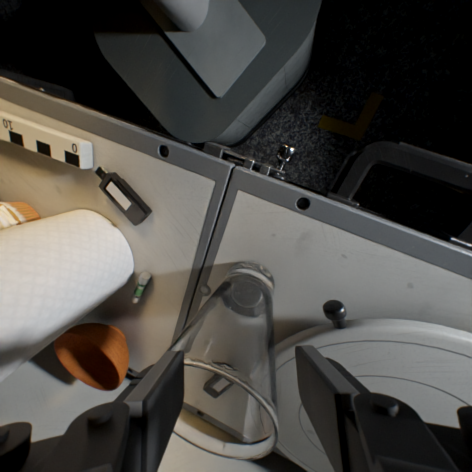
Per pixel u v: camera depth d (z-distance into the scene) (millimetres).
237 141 752
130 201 232
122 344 313
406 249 184
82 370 342
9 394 348
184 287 272
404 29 583
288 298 235
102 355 358
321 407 62
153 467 55
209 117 527
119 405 51
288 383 237
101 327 309
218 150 212
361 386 63
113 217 261
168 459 338
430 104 625
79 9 790
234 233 224
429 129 646
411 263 187
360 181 198
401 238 181
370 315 216
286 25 423
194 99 521
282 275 227
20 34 888
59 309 190
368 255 195
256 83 474
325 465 274
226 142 703
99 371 348
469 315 190
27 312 166
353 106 675
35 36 874
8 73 548
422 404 198
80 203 268
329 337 199
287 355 222
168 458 339
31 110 236
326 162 754
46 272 184
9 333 156
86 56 847
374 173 727
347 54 634
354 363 202
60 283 191
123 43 518
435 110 626
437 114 629
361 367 202
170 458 340
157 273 276
